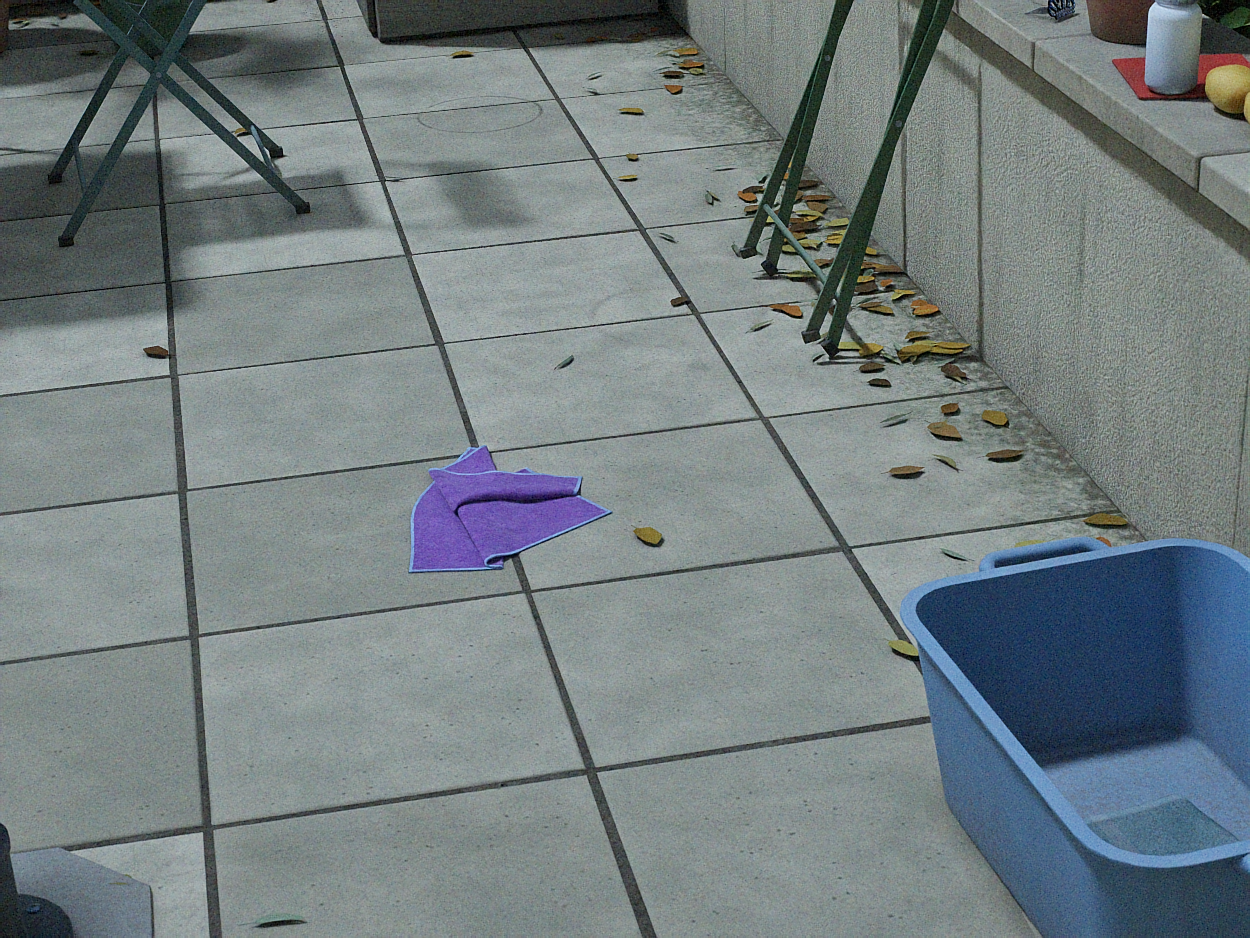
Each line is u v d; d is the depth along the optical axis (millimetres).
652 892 2234
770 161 4246
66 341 3588
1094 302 2908
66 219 4114
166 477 3127
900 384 3304
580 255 3838
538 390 3337
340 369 3440
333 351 3507
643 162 4268
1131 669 2402
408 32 5097
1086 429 2992
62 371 3481
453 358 3458
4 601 2825
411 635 2706
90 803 2413
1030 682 2373
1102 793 2335
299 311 3663
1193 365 2634
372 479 3093
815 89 3585
